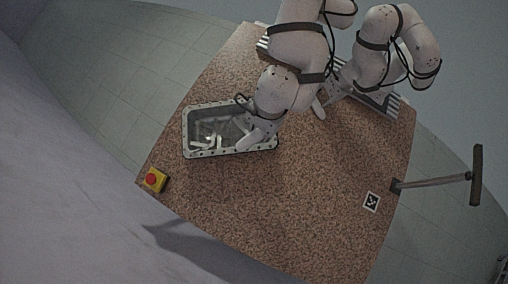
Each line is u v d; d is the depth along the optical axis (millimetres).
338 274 588
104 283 291
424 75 357
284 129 714
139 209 853
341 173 678
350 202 653
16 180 272
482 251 1208
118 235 522
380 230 626
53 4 2356
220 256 904
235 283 690
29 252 172
